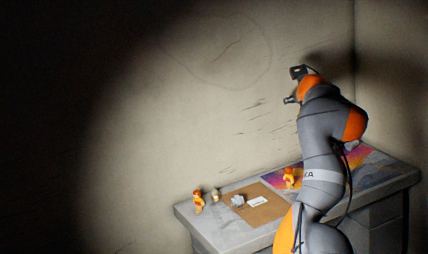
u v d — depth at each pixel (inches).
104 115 89.84
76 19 83.52
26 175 86.87
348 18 106.40
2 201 86.34
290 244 69.94
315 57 105.53
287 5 99.45
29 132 85.17
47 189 89.07
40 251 91.57
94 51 86.13
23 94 83.15
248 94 101.12
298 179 103.43
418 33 94.00
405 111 101.45
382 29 100.99
